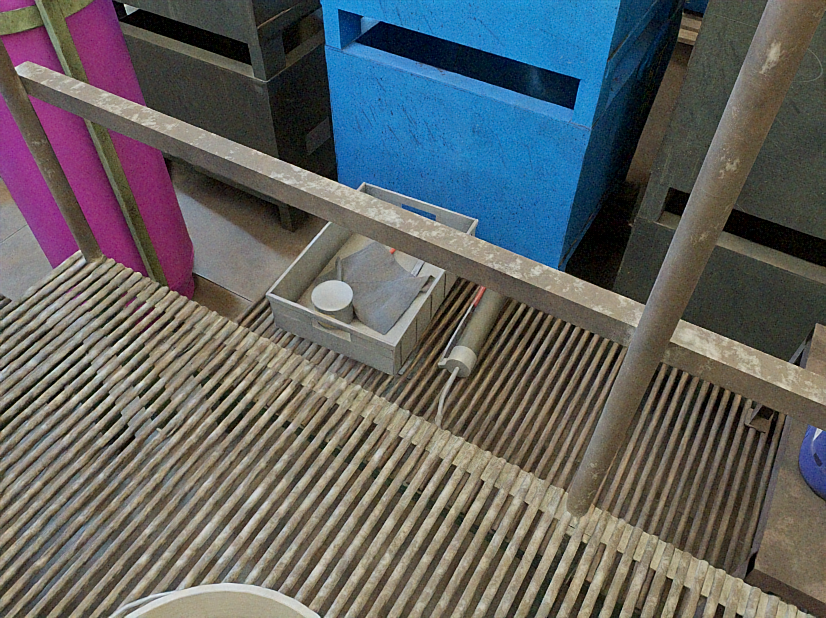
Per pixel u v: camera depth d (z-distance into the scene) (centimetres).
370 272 168.5
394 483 99.2
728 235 144.3
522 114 144.8
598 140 150.8
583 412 145.1
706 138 128.0
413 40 196.7
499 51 137.6
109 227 163.6
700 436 141.5
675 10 174.3
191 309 121.4
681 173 135.6
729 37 113.9
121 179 156.5
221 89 194.8
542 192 156.3
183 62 195.3
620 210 214.6
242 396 149.0
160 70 203.8
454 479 99.7
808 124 116.6
